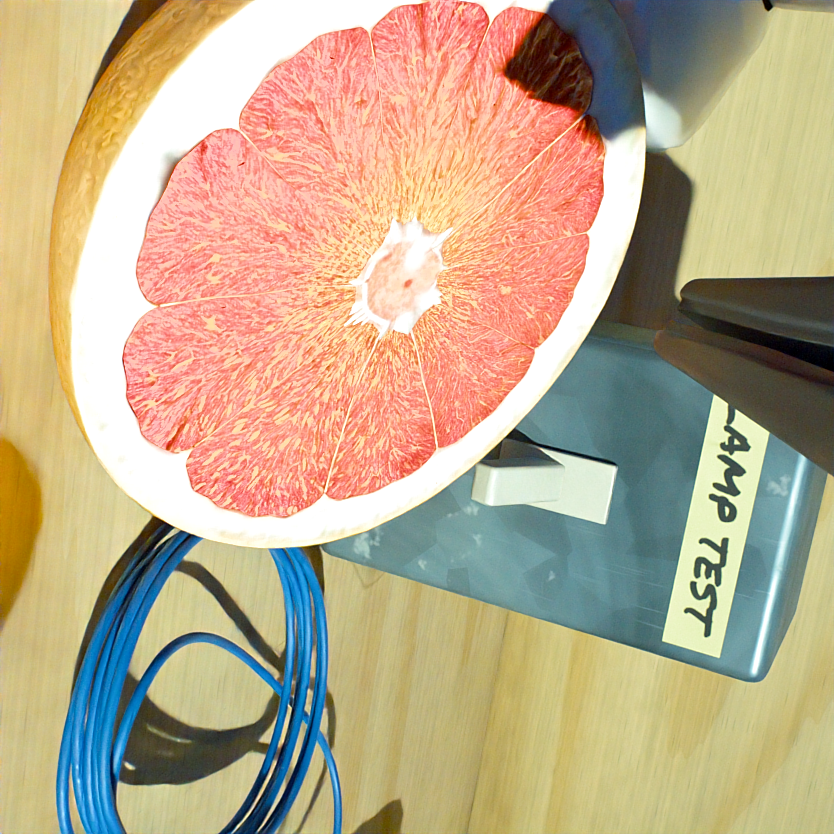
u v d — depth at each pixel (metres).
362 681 0.339
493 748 0.473
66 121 0.179
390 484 0.211
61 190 0.154
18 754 0.202
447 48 0.162
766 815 0.428
